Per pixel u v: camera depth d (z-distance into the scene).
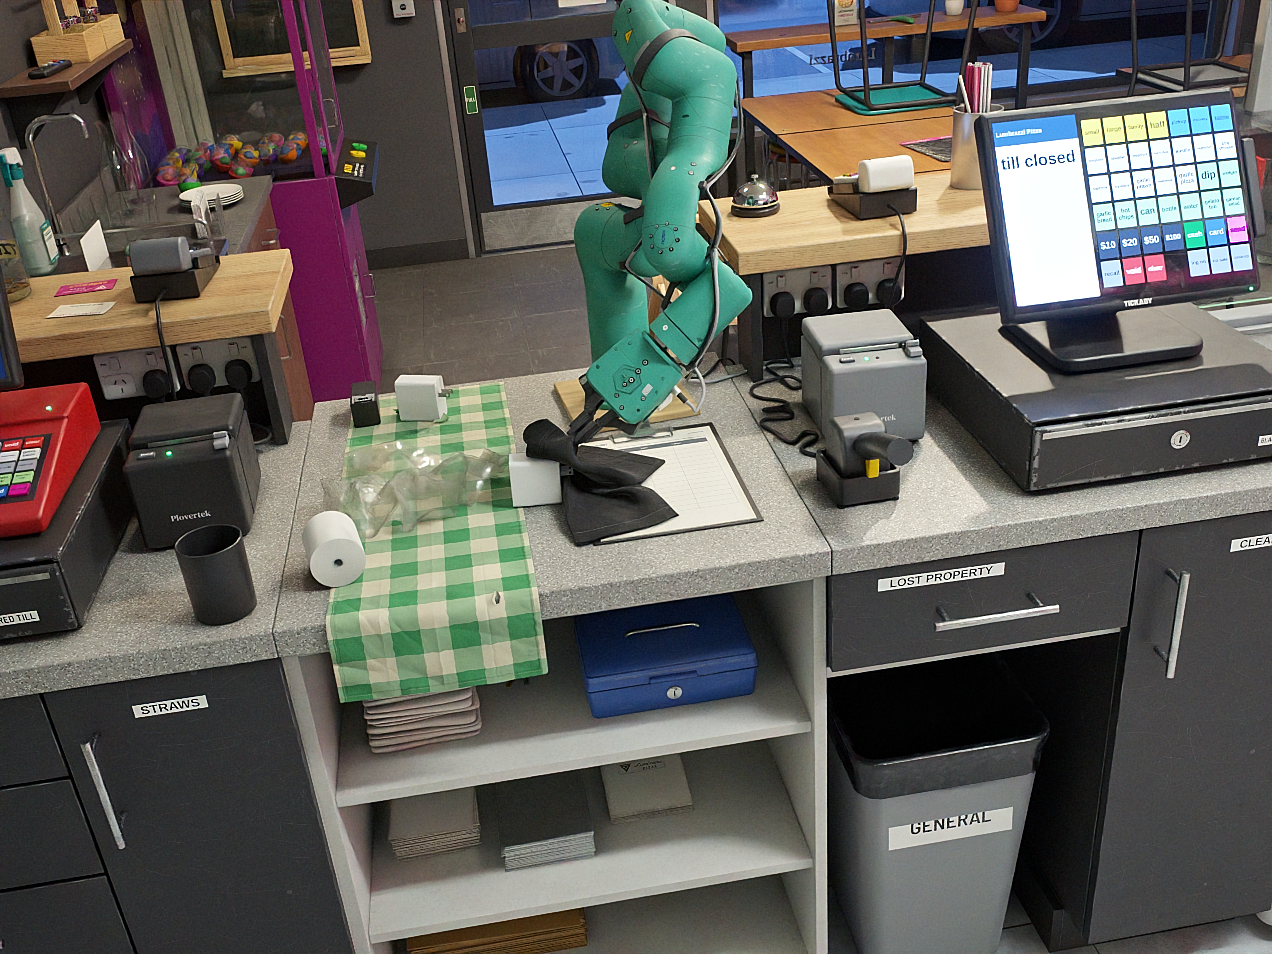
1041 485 1.644
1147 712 1.797
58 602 1.500
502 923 2.026
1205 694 1.798
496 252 5.941
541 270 5.660
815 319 1.893
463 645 1.545
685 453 1.838
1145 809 1.886
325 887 1.706
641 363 1.673
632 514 1.676
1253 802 1.916
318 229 3.922
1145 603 1.705
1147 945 2.120
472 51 5.513
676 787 1.999
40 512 1.522
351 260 4.041
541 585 1.553
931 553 1.604
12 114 2.967
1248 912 2.031
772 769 2.049
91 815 1.593
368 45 5.393
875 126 4.452
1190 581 1.699
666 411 1.957
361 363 4.142
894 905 2.008
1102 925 1.990
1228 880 1.988
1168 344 1.734
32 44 3.116
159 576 1.643
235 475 1.671
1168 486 1.656
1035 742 1.861
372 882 1.891
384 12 5.367
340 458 1.922
